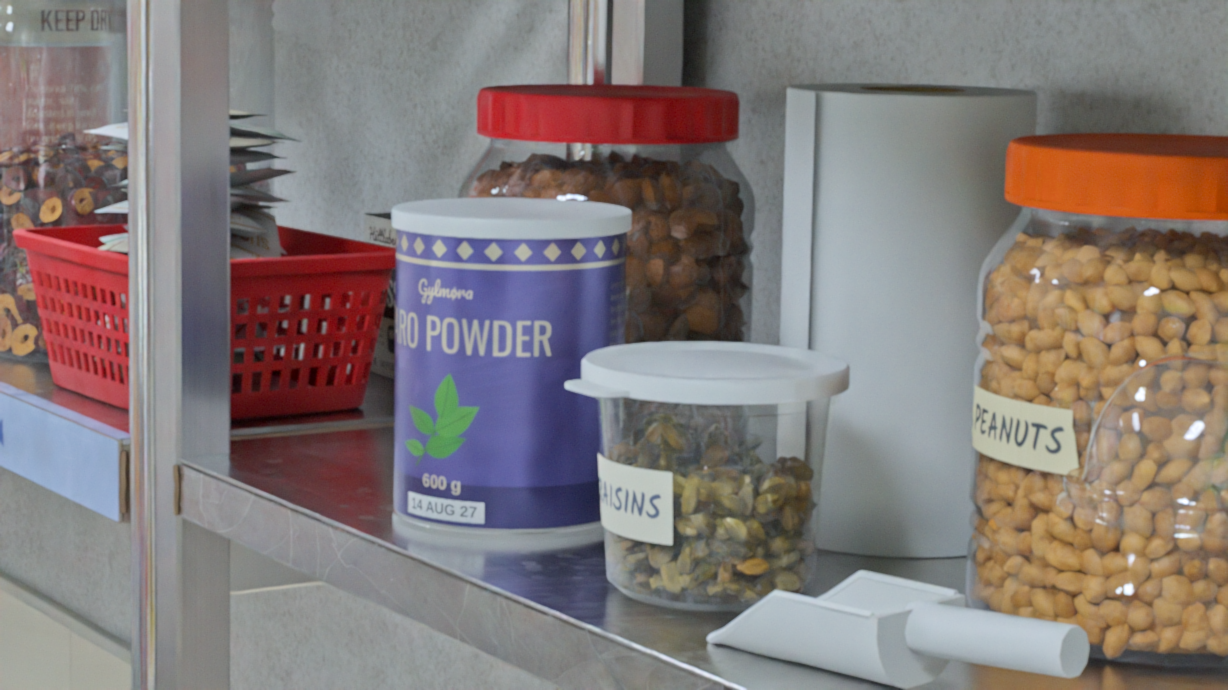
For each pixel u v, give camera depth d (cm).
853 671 97.5
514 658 110.6
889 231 116.4
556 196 133.2
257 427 149.8
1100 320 99.2
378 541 120.0
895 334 117.0
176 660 140.4
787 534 109.4
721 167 142.4
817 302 118.6
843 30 142.0
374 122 187.3
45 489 245.8
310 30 194.8
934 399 117.3
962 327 117.2
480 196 135.0
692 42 153.9
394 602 119.3
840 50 142.3
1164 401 99.0
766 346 114.5
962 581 114.0
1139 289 100.1
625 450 111.5
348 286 153.2
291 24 197.3
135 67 140.4
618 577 111.8
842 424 118.3
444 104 178.7
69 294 157.2
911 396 117.3
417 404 121.3
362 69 188.3
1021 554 104.0
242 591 147.4
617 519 108.9
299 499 128.4
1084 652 93.3
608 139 132.0
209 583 140.5
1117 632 100.8
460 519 120.5
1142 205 98.9
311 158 195.9
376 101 186.8
